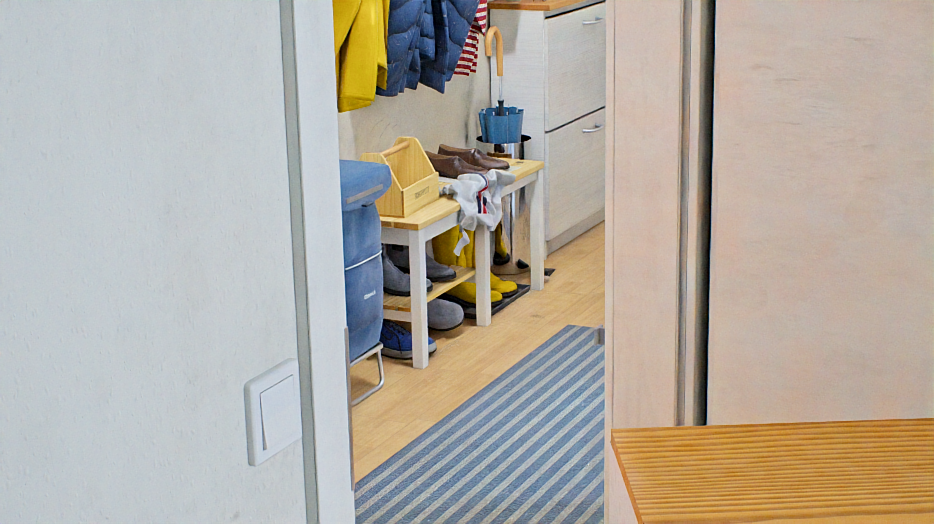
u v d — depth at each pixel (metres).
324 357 1.481
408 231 4.574
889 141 2.317
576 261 5.768
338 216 1.478
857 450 1.995
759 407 2.517
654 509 1.837
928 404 2.392
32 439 1.144
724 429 2.074
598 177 6.156
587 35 5.902
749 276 2.468
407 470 3.925
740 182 2.436
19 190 1.105
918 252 2.340
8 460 1.123
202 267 1.315
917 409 2.402
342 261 1.493
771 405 2.507
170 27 1.242
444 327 4.932
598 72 6.043
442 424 4.220
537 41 5.588
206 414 1.342
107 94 1.181
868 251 2.373
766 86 2.379
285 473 1.469
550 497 3.750
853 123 2.334
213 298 1.334
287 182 1.421
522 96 5.669
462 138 5.573
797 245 2.420
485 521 3.629
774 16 2.346
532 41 5.597
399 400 4.416
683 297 2.540
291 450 1.475
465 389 4.490
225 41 1.312
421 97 5.260
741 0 2.363
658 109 2.464
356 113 4.879
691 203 2.493
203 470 1.346
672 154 2.473
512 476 3.875
